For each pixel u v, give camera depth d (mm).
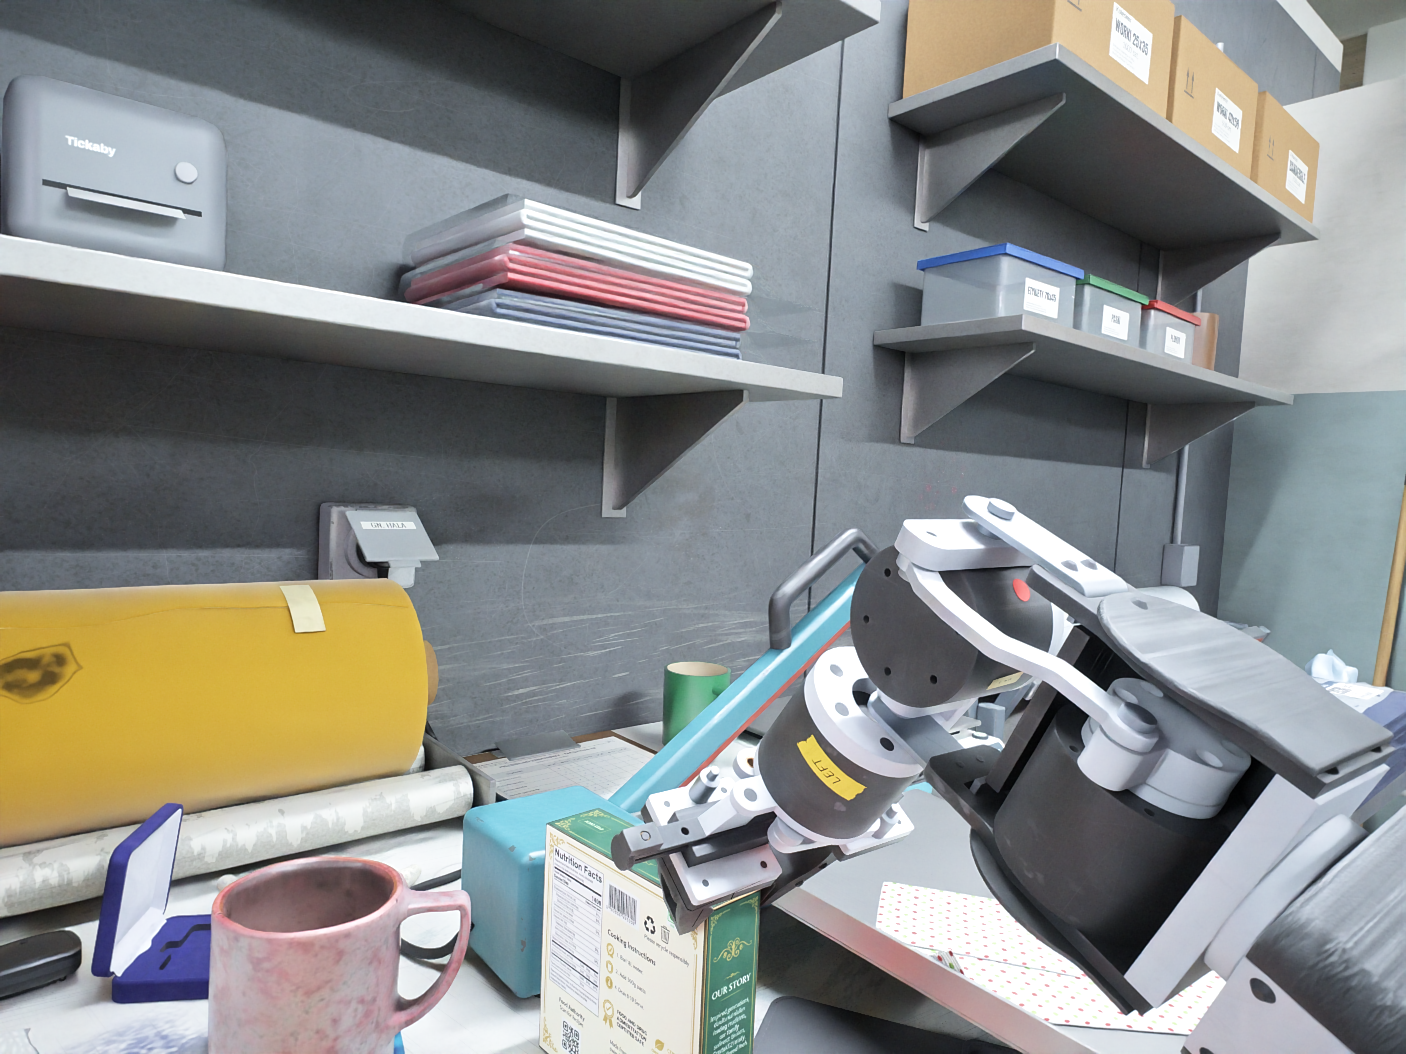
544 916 483
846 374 1335
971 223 1510
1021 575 295
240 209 791
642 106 1023
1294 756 196
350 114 845
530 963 519
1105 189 1607
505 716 1007
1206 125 1463
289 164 814
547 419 1010
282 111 807
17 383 700
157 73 743
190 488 784
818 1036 494
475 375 886
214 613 649
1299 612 2230
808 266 1263
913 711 310
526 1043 493
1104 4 1220
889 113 1343
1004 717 1240
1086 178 1556
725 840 337
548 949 481
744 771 355
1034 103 1260
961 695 284
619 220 1051
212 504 796
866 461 1381
